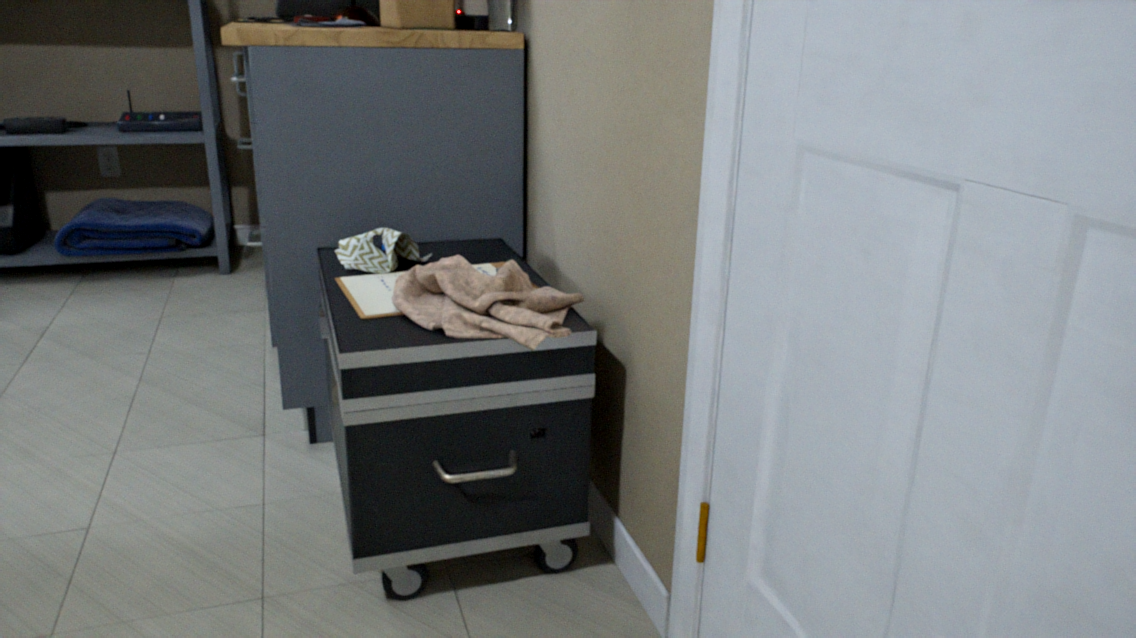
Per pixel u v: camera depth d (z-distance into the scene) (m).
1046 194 0.624
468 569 1.524
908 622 0.808
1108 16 0.568
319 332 1.874
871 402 0.835
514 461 1.331
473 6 2.295
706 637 1.230
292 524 1.646
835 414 0.893
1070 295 0.619
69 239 2.978
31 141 2.854
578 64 1.547
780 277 0.969
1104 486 0.601
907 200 0.770
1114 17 0.564
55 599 1.430
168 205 3.320
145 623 1.377
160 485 1.772
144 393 2.189
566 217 1.684
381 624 1.385
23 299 2.858
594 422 1.623
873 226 0.811
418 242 1.816
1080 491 0.620
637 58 1.295
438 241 1.829
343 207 1.806
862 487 0.860
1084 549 0.621
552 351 1.319
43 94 3.194
